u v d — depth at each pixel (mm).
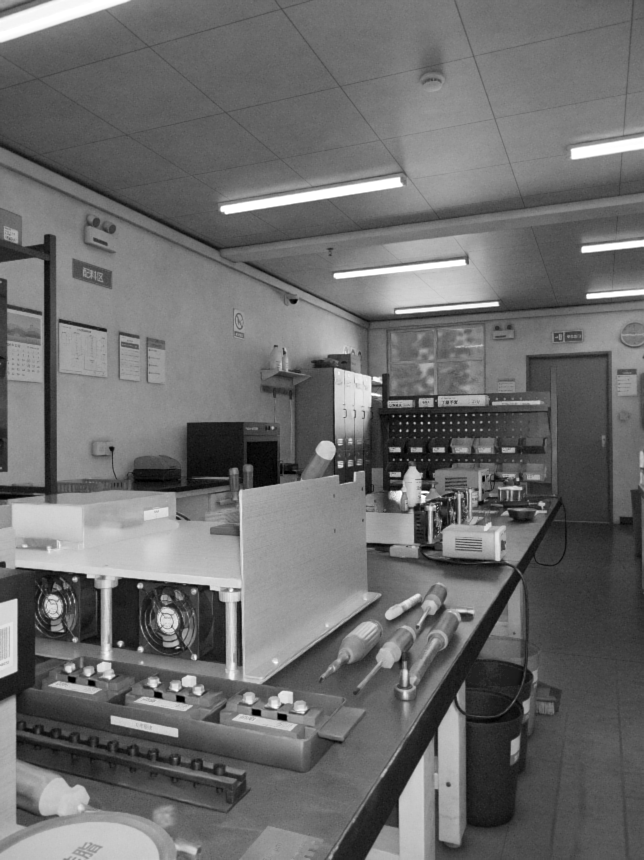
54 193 3977
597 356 8189
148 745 639
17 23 2459
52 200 3962
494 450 3170
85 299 4208
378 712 712
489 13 2502
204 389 5461
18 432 3715
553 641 3510
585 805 1961
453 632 951
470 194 4391
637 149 3711
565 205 4559
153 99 3125
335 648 926
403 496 2570
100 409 4325
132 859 351
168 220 4879
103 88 3023
